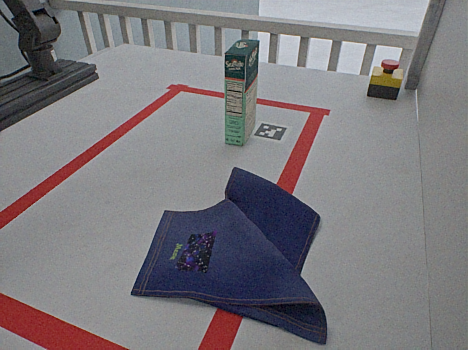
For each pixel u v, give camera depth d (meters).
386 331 0.365
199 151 0.639
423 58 0.842
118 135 0.684
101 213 0.506
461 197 0.374
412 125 0.721
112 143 0.660
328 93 0.848
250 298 0.382
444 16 0.729
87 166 0.600
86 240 0.465
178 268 0.414
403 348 0.351
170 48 1.404
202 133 0.692
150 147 0.650
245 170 0.543
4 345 0.351
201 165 0.604
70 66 0.878
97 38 1.798
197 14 1.261
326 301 0.393
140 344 0.353
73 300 0.393
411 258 0.443
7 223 0.489
